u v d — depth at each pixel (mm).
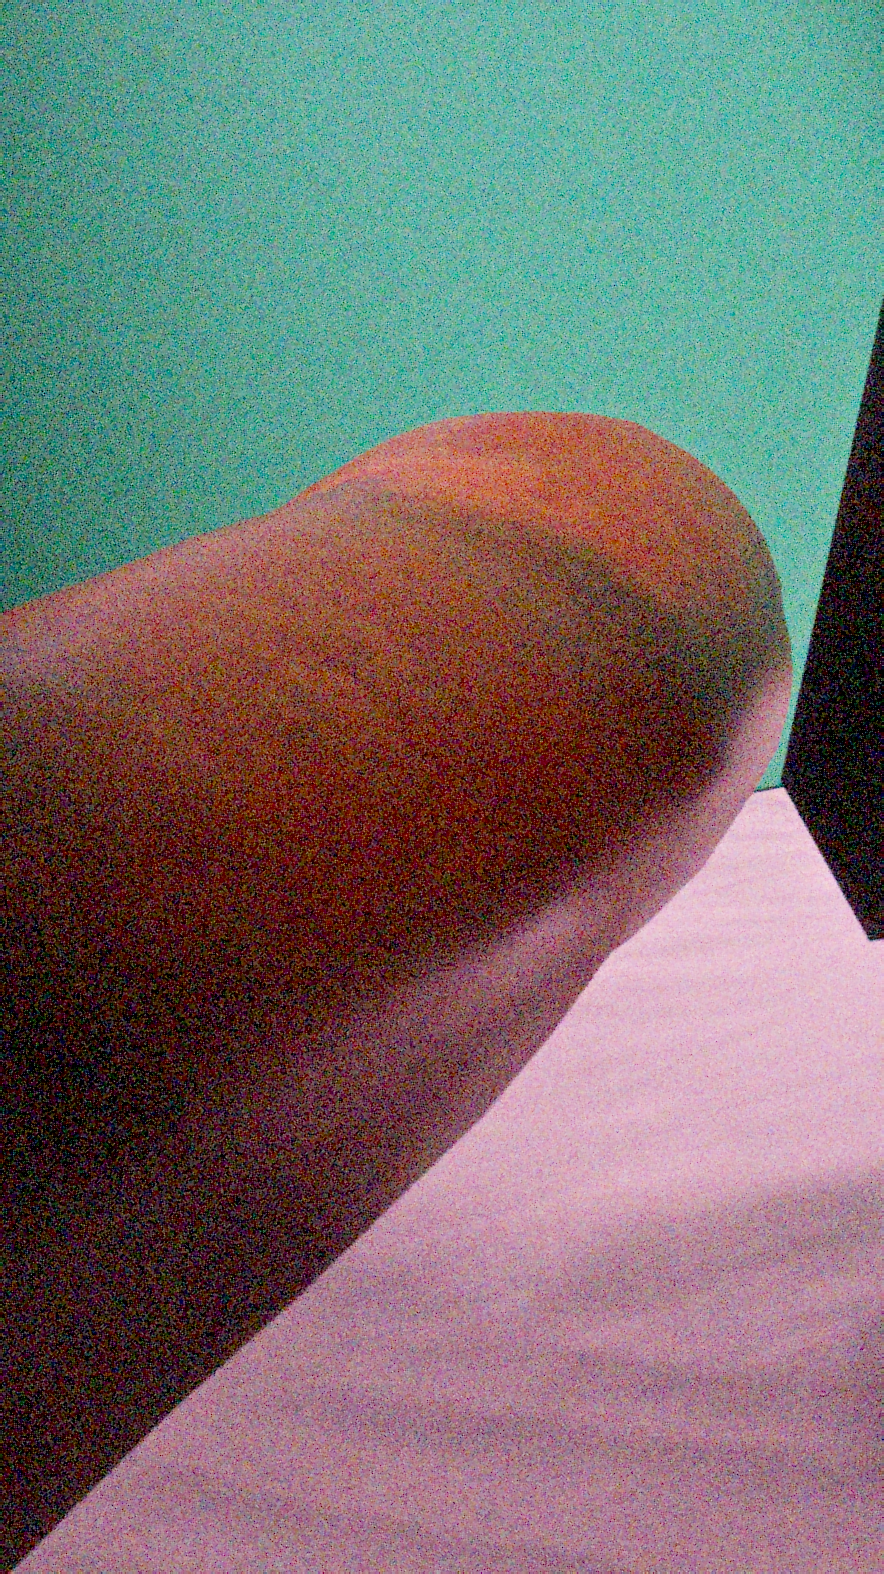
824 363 858
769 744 143
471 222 845
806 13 866
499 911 86
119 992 62
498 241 846
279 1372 332
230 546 96
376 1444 300
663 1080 453
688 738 118
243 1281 67
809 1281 329
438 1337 334
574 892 94
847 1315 314
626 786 104
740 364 854
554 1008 95
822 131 864
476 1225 382
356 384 836
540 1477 281
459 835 85
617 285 850
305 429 832
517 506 119
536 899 90
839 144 864
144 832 67
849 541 130
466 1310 343
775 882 644
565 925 93
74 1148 59
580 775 97
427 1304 349
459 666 93
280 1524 282
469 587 101
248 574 91
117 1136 60
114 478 823
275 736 78
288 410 832
